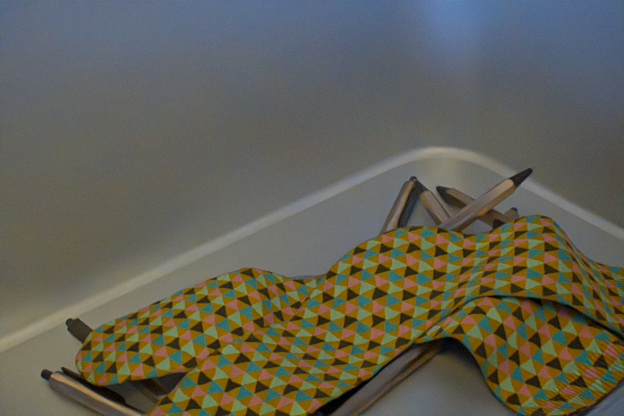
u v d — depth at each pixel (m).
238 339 0.410
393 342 0.409
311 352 0.411
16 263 0.447
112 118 0.448
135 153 0.463
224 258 0.503
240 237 0.518
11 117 0.417
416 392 0.392
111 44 0.432
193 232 0.504
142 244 0.487
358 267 0.442
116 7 0.426
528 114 0.508
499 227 0.445
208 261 0.502
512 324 0.387
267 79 0.493
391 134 0.563
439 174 0.552
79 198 0.454
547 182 0.515
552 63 0.476
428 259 0.440
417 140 0.572
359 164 0.557
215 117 0.483
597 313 0.392
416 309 0.419
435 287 0.427
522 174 0.477
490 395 0.384
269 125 0.506
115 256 0.480
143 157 0.467
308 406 0.369
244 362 0.398
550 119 0.493
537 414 0.363
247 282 0.441
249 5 0.469
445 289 0.422
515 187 0.473
